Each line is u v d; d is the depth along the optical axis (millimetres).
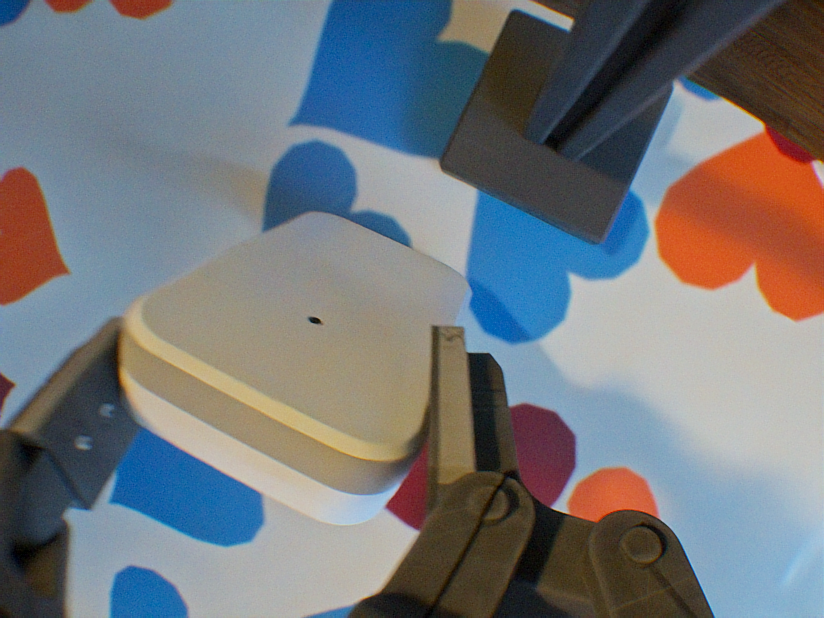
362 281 128
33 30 177
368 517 88
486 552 54
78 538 204
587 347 167
